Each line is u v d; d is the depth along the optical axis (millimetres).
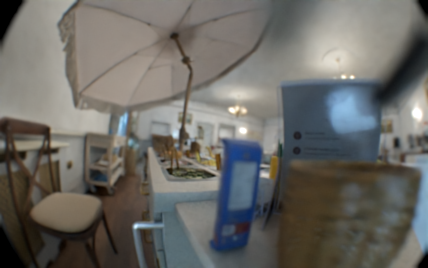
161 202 198
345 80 116
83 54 355
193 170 463
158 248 232
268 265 79
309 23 1593
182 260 238
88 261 337
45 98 423
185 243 248
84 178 1172
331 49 2001
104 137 1390
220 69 1520
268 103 6339
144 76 1033
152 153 778
